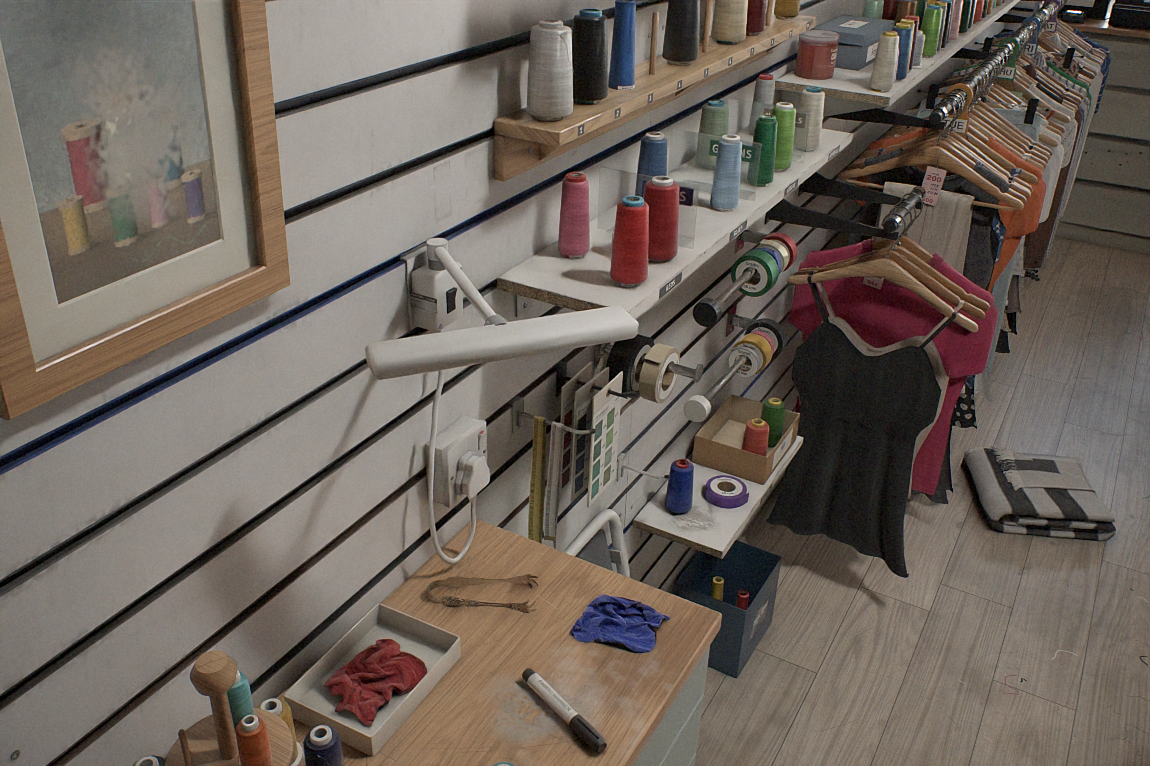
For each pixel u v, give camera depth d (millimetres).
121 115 756
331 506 1144
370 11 988
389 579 1292
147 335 827
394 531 1273
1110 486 3146
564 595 1302
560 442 1453
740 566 2550
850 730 2273
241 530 1043
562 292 1284
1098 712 2340
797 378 2473
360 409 1143
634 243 1271
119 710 960
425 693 1144
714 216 1544
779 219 2292
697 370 1592
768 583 2416
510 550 1378
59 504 821
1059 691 2394
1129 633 2573
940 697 2366
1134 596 2698
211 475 964
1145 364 3871
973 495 3083
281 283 948
